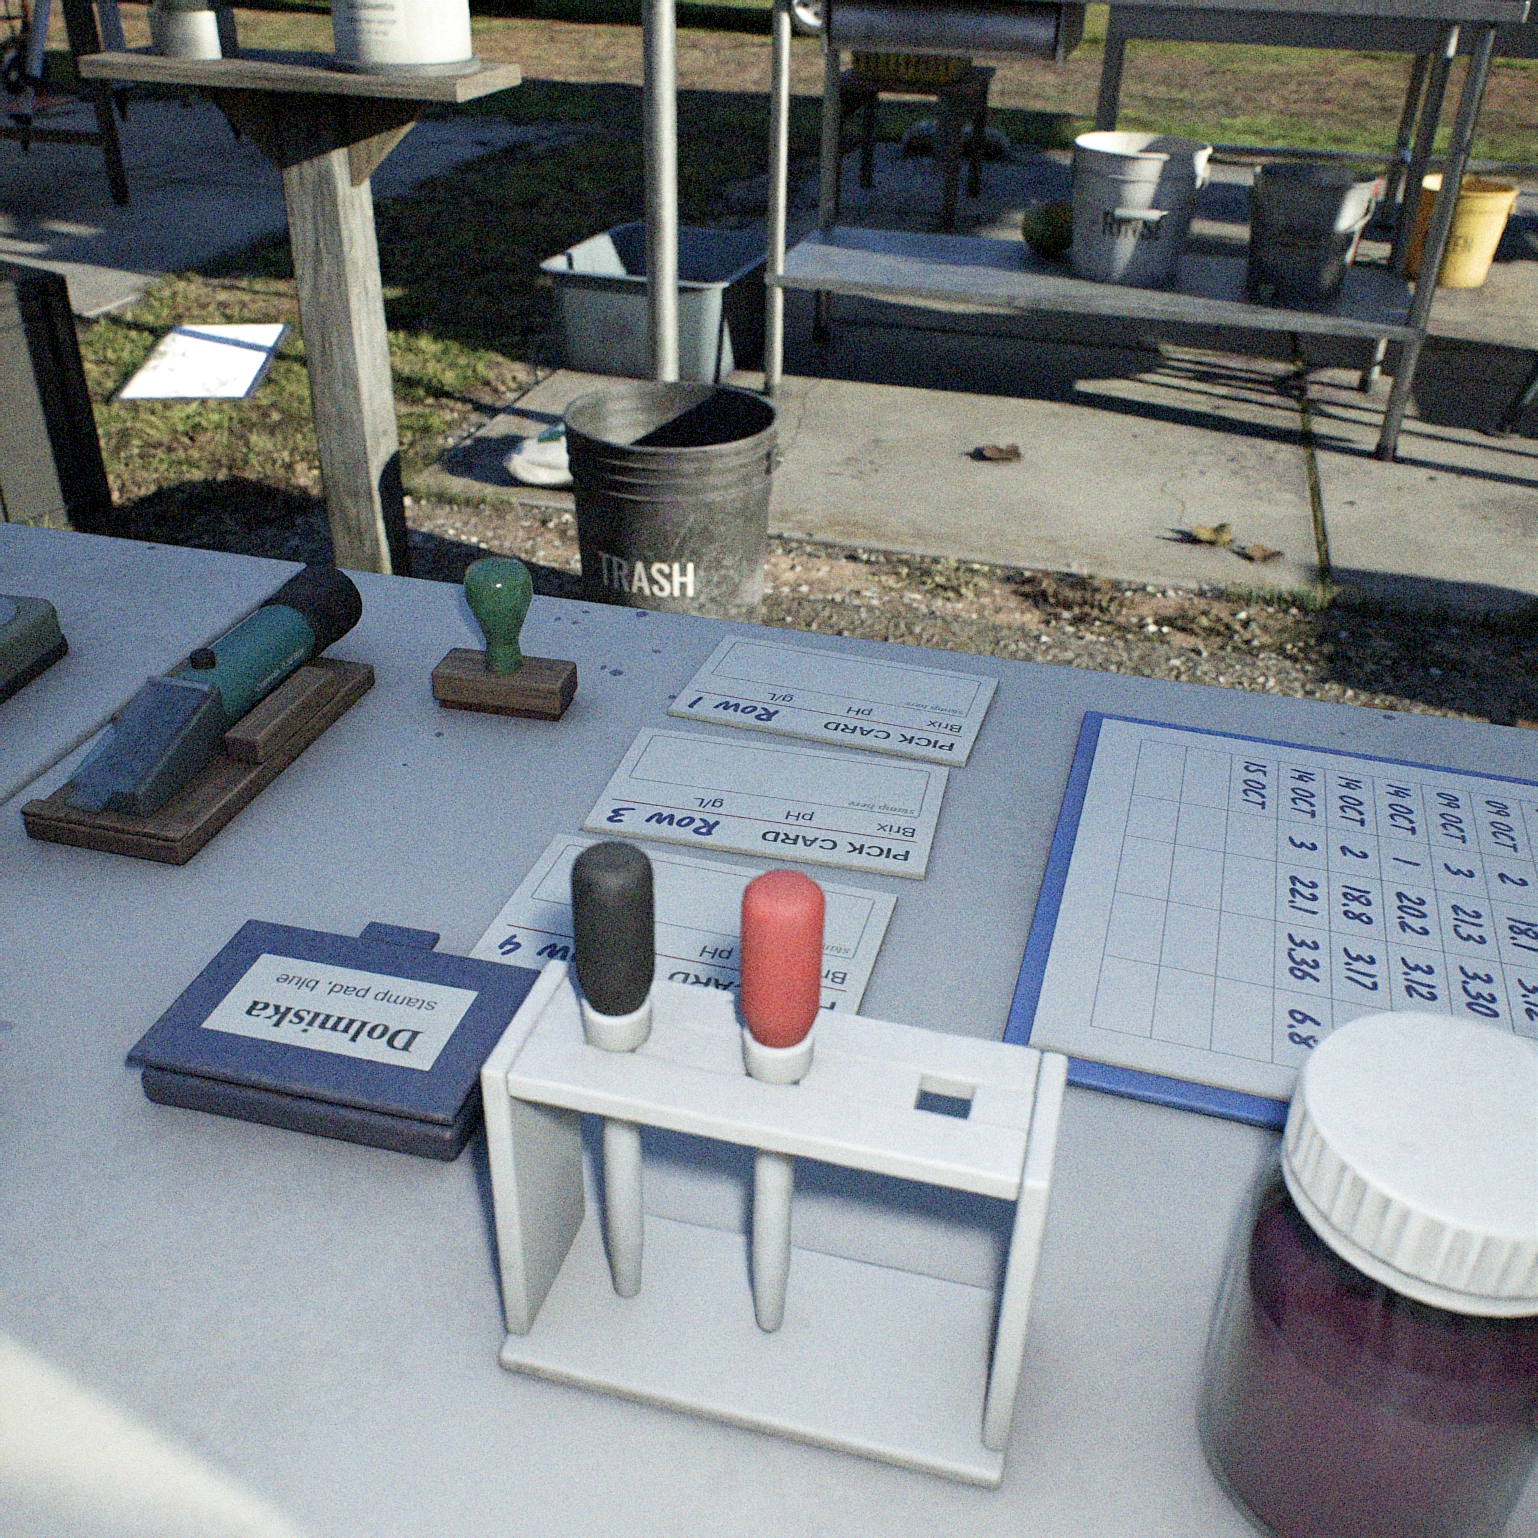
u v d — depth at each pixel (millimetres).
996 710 644
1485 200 4323
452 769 592
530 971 456
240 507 2749
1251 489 2982
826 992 477
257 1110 421
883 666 671
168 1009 438
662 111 2769
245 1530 324
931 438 3197
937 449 3138
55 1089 436
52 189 5208
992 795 585
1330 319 3047
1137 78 8625
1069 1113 438
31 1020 461
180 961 487
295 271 2137
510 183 5415
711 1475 337
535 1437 344
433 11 1882
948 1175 298
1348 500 2942
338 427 2245
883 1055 324
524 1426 347
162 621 697
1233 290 3236
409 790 578
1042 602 2490
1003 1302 314
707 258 3809
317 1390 353
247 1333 366
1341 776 592
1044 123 6971
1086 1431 349
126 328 3744
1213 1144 428
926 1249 394
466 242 4635
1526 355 3863
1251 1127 435
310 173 2058
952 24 2970
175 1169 411
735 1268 379
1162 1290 384
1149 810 568
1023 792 588
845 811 568
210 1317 370
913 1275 379
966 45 2982
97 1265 383
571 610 718
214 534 2642
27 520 2583
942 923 514
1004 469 3045
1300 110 7623
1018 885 534
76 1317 369
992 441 3190
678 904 515
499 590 598
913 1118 308
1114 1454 344
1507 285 4517
